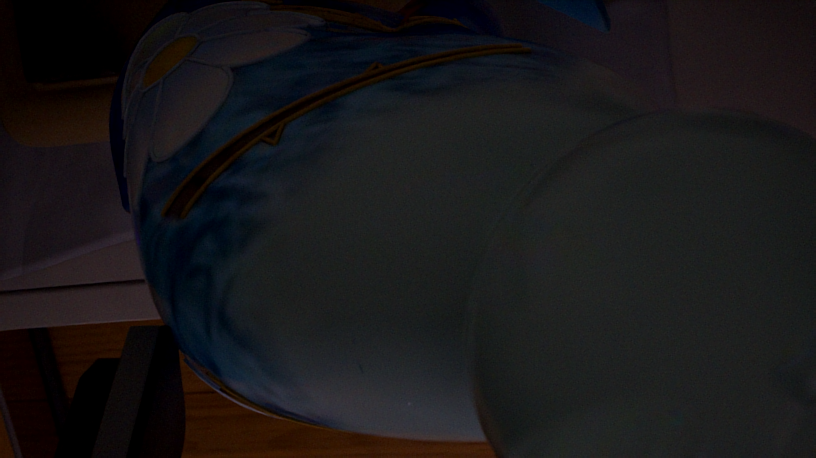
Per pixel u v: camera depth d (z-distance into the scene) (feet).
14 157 1.821
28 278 1.918
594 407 0.440
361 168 0.552
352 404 0.596
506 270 0.465
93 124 1.711
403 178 0.537
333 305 0.561
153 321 4.980
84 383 0.673
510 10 1.605
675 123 0.460
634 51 1.601
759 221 0.427
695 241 0.426
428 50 0.623
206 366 0.673
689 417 0.431
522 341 0.454
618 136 0.466
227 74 0.670
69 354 5.121
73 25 1.617
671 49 1.594
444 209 0.526
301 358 0.591
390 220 0.537
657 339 0.428
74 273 1.900
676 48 1.592
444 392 0.560
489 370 0.472
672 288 0.426
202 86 0.675
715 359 0.426
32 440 5.360
